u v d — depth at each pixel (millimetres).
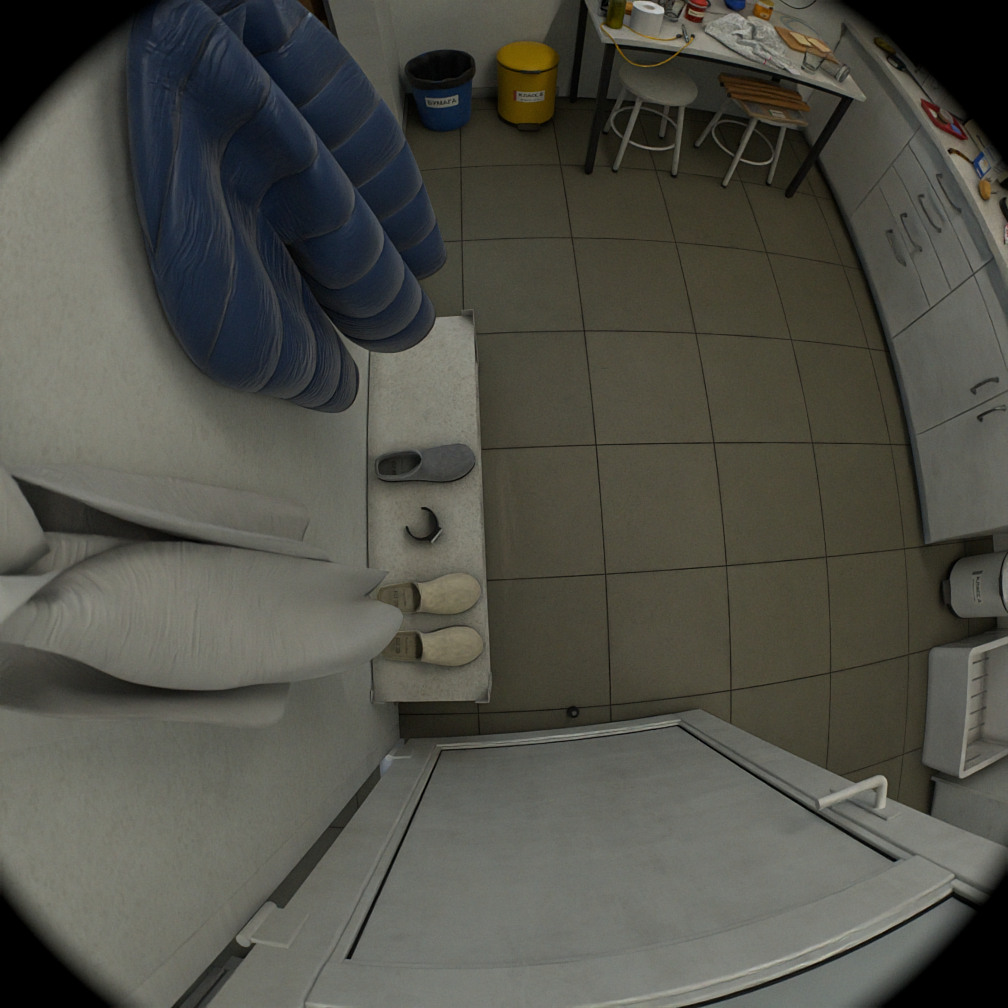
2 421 258
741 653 1657
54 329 306
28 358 280
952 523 1462
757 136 1991
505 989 396
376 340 805
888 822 557
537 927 542
